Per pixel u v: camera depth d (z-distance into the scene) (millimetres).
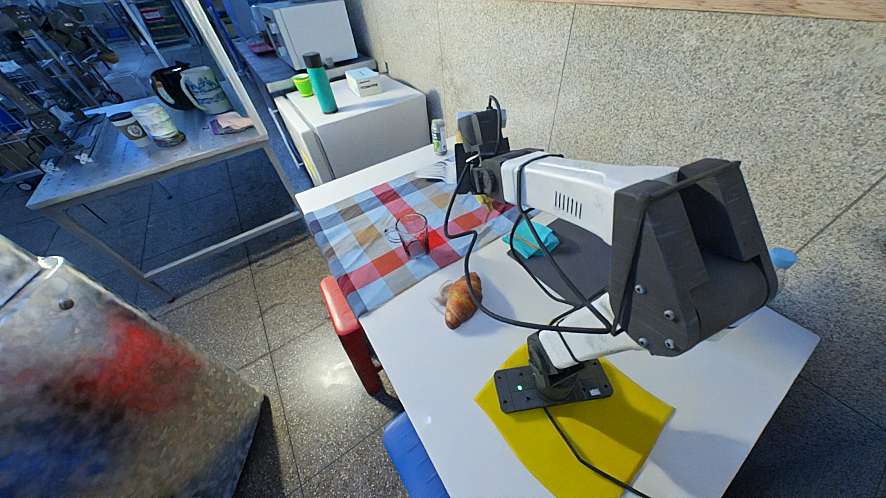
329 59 1593
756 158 529
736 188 200
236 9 2784
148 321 780
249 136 1449
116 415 673
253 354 1381
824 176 471
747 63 486
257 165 2739
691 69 549
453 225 848
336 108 1228
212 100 1658
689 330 182
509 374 529
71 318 617
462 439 472
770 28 450
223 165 2785
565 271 697
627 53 624
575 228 801
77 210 2385
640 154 695
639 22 583
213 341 1444
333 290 1061
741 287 196
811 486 607
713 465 429
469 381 536
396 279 718
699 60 534
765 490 709
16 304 546
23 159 2566
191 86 1595
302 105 1327
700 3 485
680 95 580
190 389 868
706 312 187
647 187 192
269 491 1012
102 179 1226
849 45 400
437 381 540
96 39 1415
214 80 1639
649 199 177
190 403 861
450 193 963
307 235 1972
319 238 840
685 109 584
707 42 515
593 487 419
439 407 508
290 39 1459
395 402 1190
